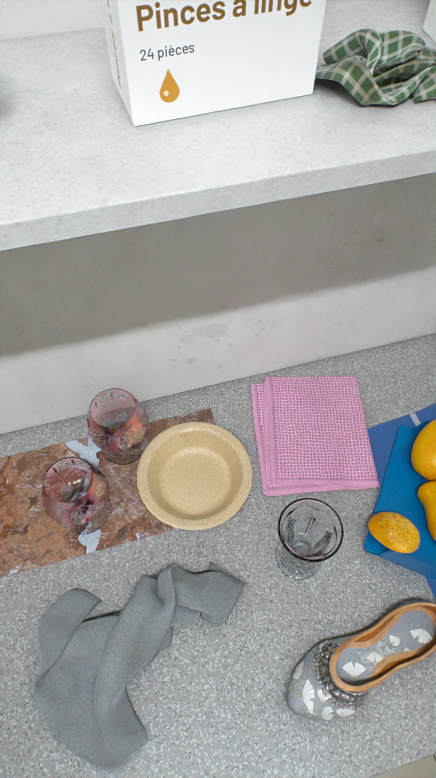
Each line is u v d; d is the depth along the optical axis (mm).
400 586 793
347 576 800
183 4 332
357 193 710
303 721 700
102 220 347
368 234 779
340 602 780
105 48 447
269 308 856
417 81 393
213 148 371
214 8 339
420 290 930
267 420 937
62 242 645
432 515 802
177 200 350
